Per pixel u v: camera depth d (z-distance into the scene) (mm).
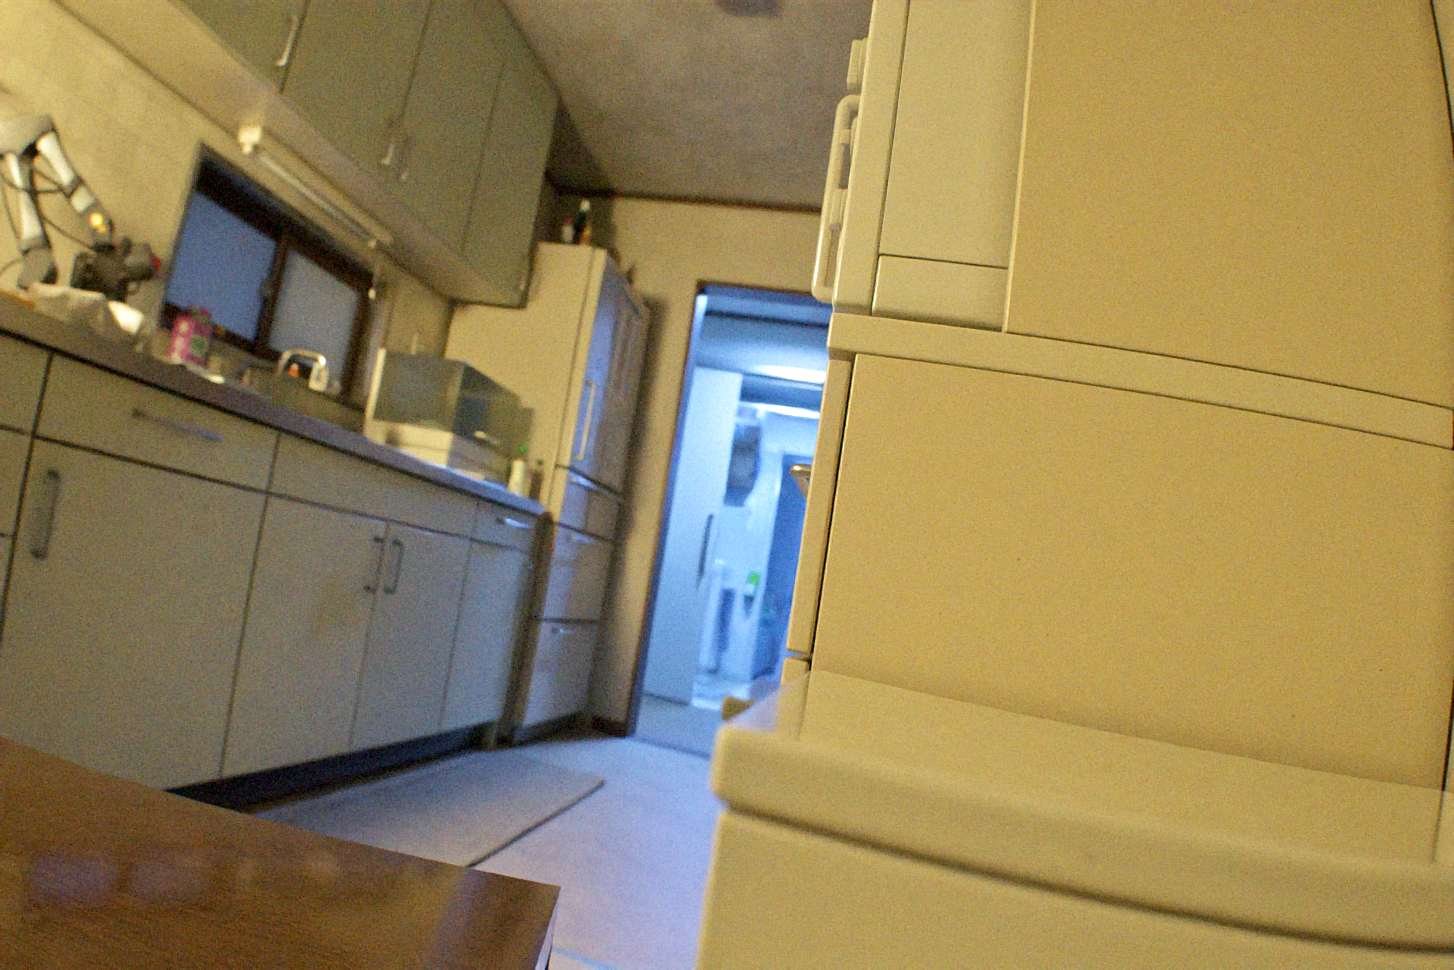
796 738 203
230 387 1468
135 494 1300
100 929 362
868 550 510
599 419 3272
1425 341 447
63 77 1502
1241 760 396
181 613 1432
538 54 2921
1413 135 461
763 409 6569
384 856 570
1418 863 165
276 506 1656
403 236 2574
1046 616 481
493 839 1931
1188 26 505
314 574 1803
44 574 1137
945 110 556
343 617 1926
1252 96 490
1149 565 471
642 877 1926
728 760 201
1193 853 174
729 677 6966
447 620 2414
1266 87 488
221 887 452
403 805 2022
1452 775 409
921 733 267
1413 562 434
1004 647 484
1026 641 482
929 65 563
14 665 1092
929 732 274
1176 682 459
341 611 1916
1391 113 466
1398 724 425
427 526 2244
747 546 7087
